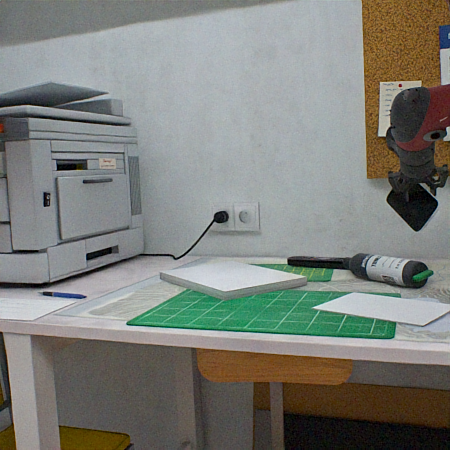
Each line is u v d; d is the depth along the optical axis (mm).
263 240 1667
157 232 1787
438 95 1097
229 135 1672
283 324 929
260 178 1652
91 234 1501
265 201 1653
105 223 1545
